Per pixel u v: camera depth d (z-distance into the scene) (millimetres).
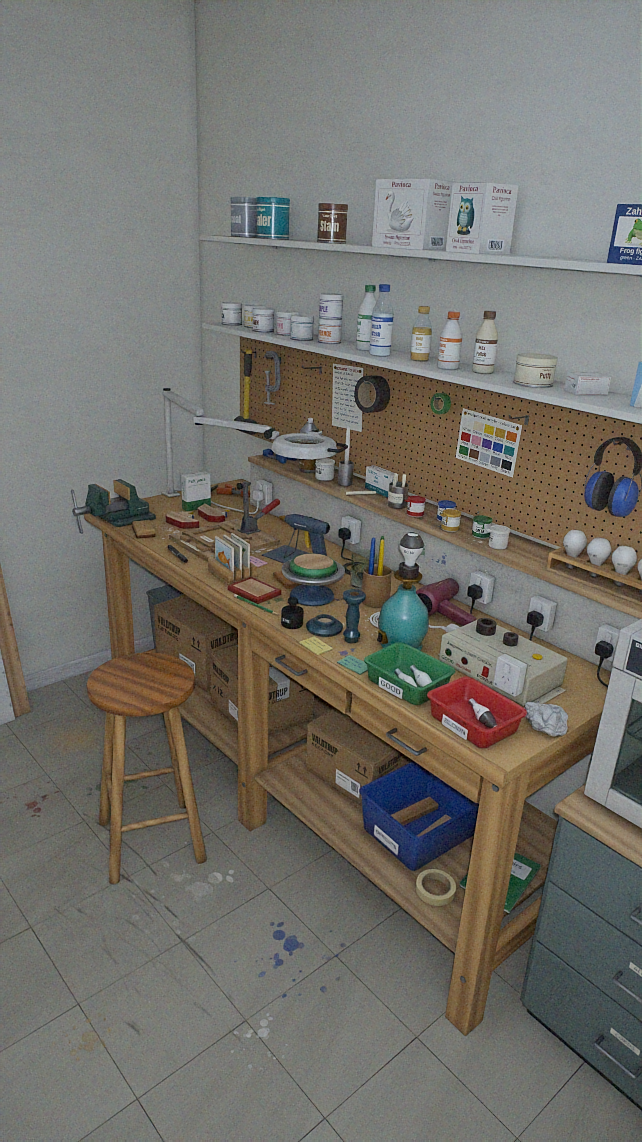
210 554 2473
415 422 2426
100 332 2970
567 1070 1886
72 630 3333
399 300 2394
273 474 2818
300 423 2855
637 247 1642
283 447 2434
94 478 3160
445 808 2382
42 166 2641
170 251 3046
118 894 2316
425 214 2057
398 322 2418
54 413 2959
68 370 2939
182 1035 1924
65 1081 1810
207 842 2527
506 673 1745
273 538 2623
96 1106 1762
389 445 2536
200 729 2707
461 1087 1838
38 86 2552
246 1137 1716
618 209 1646
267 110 2635
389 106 2249
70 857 2441
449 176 2152
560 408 2031
